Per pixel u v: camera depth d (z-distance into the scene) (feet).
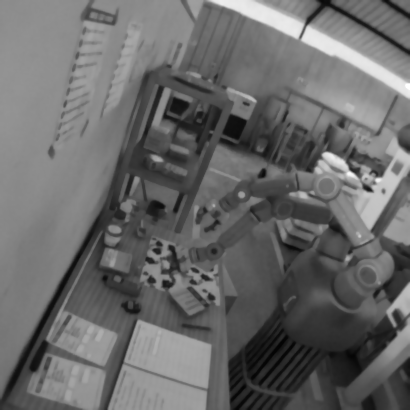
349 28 21.915
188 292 4.543
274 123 24.330
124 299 4.100
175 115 24.642
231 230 4.189
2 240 1.755
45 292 3.241
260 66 24.425
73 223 3.634
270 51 23.857
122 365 3.224
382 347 9.893
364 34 21.788
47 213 2.511
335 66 24.038
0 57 1.103
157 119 11.279
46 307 3.486
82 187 3.491
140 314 3.986
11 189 1.676
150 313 4.063
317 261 4.304
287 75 24.624
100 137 3.506
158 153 6.669
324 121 26.119
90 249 4.662
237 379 4.998
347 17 20.326
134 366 3.268
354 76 24.273
